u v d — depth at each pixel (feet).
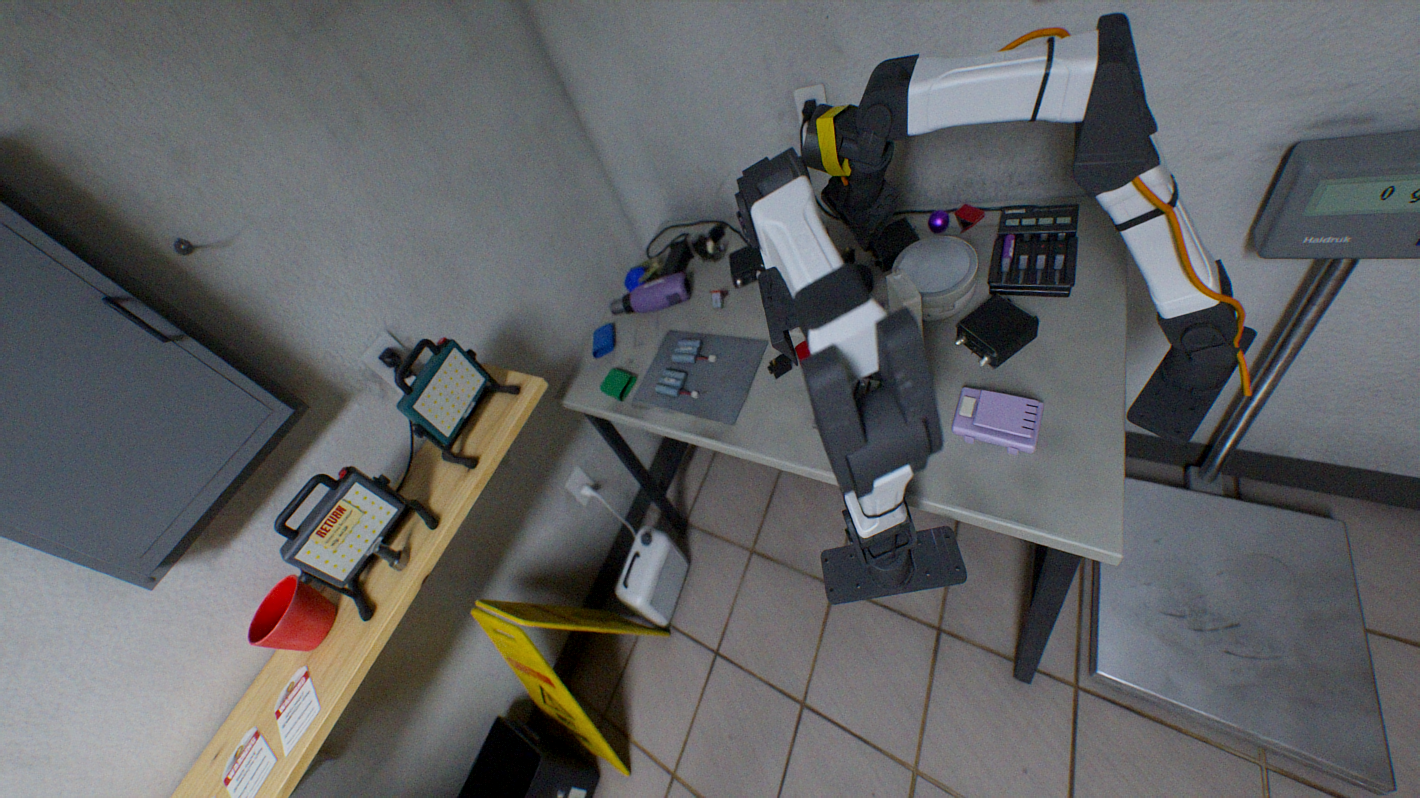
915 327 1.123
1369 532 3.459
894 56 3.021
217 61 2.625
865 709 4.113
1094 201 2.970
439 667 4.089
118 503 2.293
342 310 3.230
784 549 5.199
